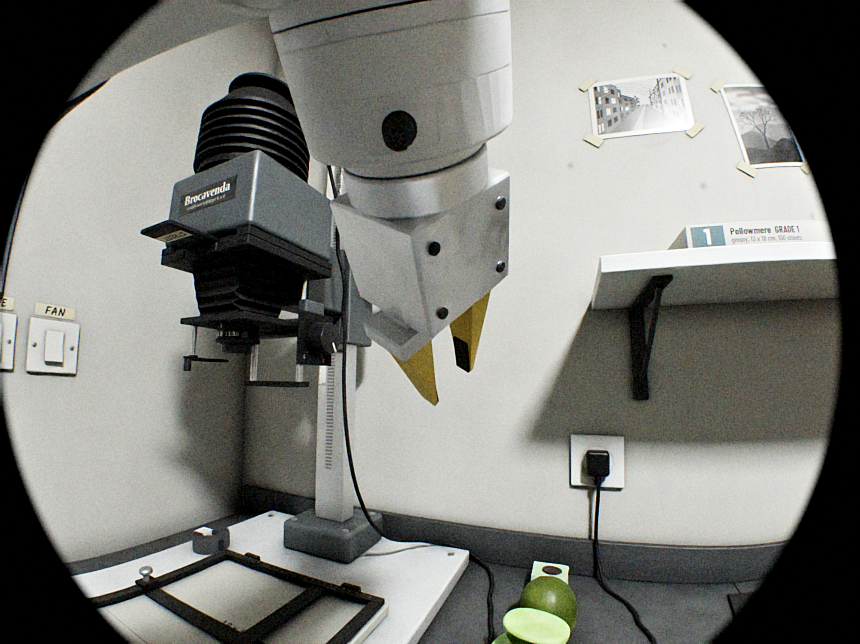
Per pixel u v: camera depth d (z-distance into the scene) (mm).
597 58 656
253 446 881
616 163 626
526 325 659
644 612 441
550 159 674
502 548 615
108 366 612
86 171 570
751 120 534
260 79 479
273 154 448
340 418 641
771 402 494
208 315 438
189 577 458
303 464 816
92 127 569
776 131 513
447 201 146
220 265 445
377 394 762
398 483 721
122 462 622
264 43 976
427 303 167
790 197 503
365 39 97
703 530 511
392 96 108
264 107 449
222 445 837
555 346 635
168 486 703
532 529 614
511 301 674
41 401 500
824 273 349
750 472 495
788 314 496
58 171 520
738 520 492
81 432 559
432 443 703
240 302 438
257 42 950
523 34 723
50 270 521
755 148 530
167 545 626
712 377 534
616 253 612
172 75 718
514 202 693
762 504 480
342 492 624
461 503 668
